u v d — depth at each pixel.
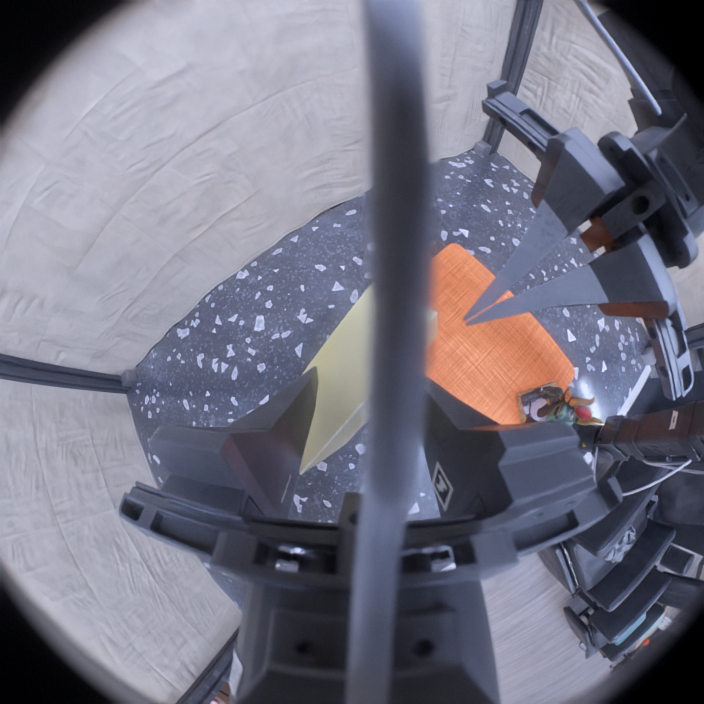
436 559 0.053
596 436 0.312
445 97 0.322
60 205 0.119
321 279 0.487
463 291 0.449
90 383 0.364
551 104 0.248
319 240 0.506
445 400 0.089
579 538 0.514
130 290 0.340
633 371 0.366
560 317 0.417
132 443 0.449
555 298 0.069
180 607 0.247
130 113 0.108
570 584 0.523
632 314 0.058
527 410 0.364
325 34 0.138
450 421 0.077
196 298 0.504
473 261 0.458
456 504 0.071
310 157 0.365
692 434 0.084
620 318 0.393
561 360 0.401
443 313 0.446
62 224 0.139
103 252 0.237
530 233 0.068
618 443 0.227
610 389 0.372
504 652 0.690
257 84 0.182
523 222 0.464
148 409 0.488
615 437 0.240
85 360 0.351
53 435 0.222
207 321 0.505
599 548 0.399
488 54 0.204
